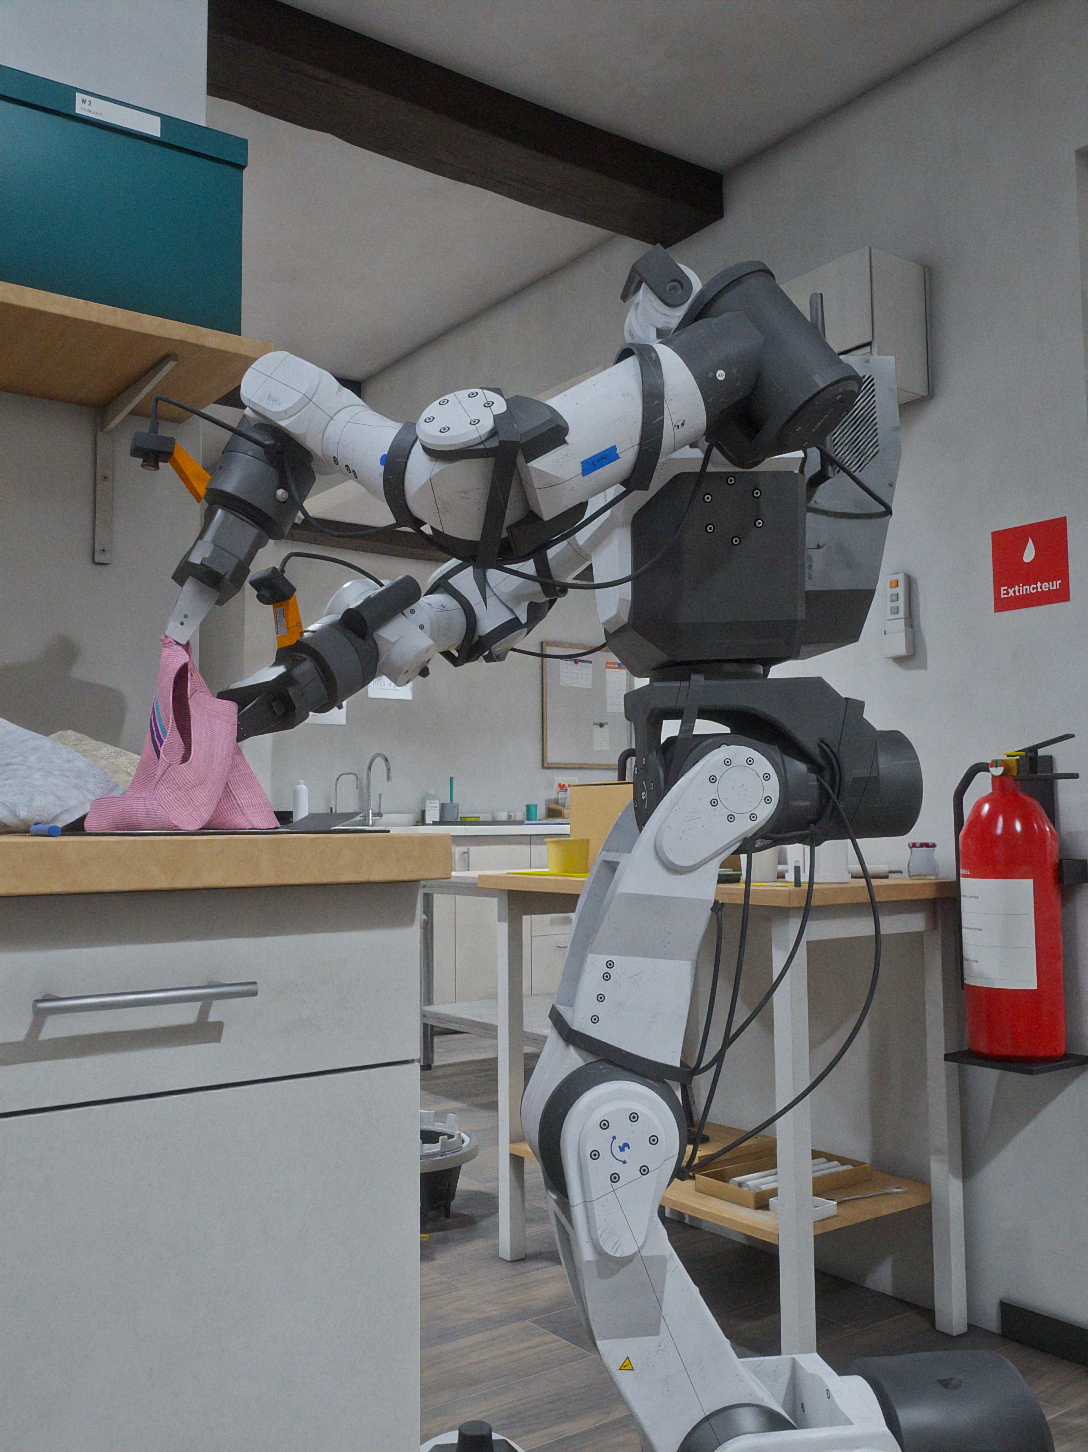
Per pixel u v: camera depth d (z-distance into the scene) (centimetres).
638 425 108.0
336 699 137.3
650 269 131.1
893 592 253.3
